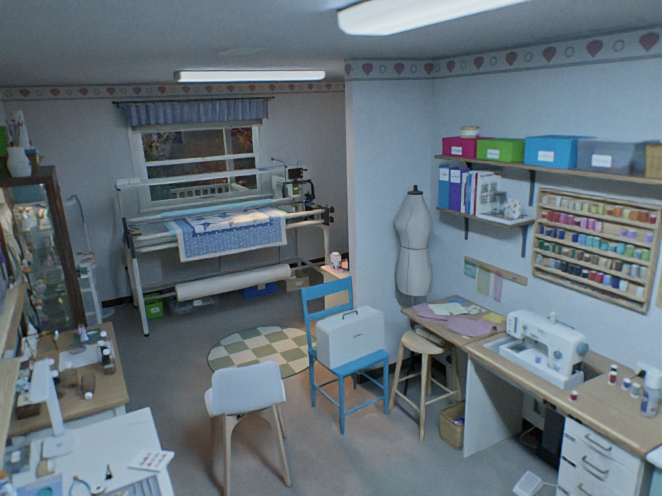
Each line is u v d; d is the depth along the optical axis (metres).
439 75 3.238
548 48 2.492
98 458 1.907
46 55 2.315
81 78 3.936
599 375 2.503
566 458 2.179
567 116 2.464
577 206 2.452
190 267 5.649
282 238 4.971
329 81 5.890
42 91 4.548
